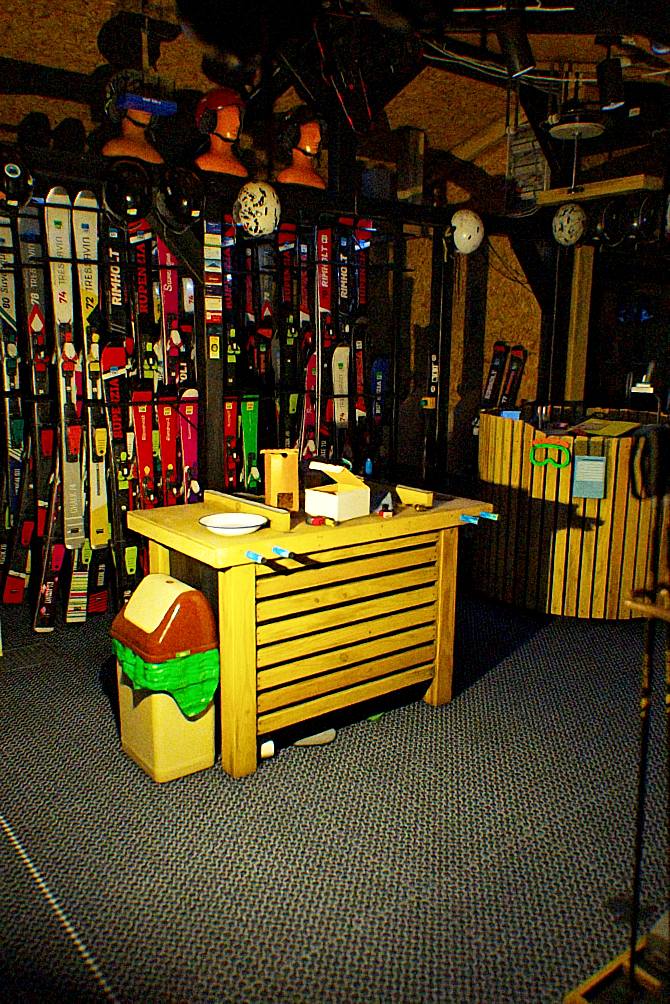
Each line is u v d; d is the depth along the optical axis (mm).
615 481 4179
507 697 3498
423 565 3264
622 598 4273
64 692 3495
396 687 3250
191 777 2835
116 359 3826
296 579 2854
